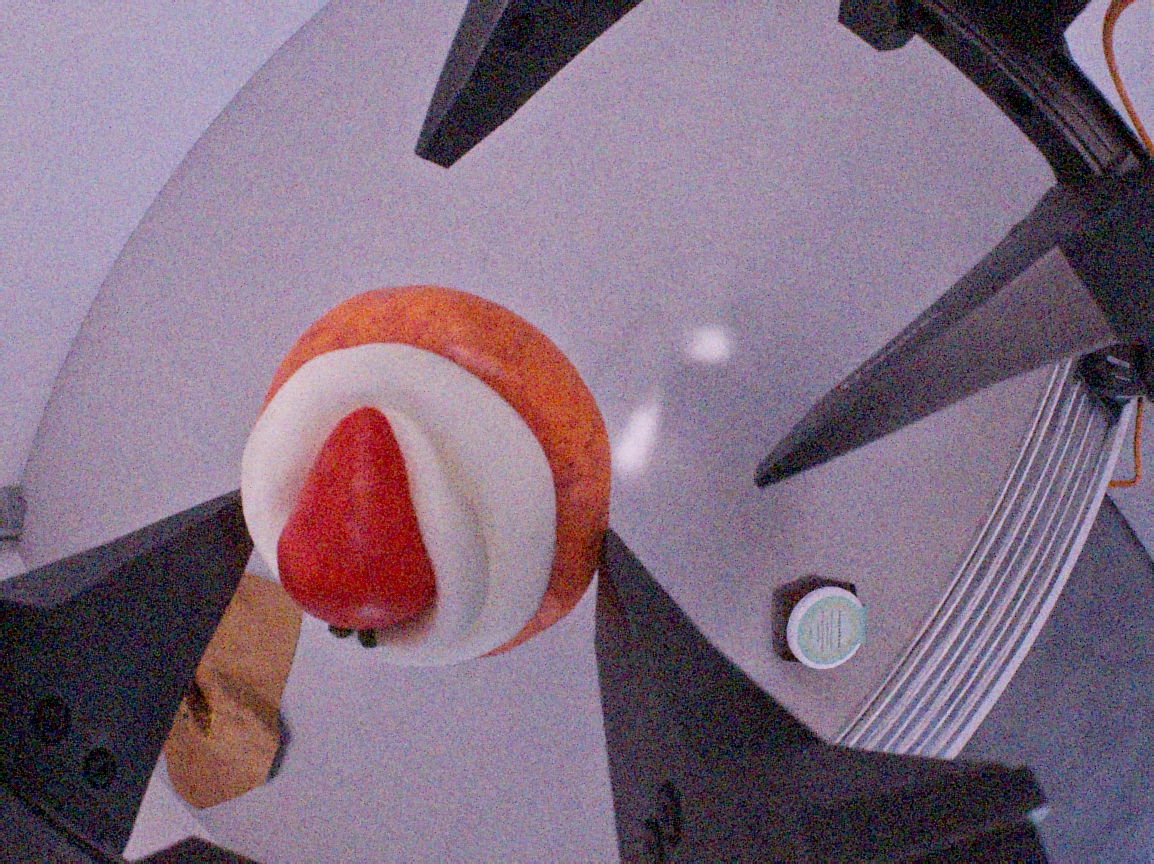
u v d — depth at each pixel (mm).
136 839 303
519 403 87
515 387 87
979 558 324
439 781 375
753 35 409
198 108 435
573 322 398
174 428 429
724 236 393
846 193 387
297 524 75
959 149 379
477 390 81
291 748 390
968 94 383
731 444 379
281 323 425
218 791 380
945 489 358
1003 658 310
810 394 376
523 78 90
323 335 93
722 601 369
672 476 381
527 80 92
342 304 95
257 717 359
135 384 441
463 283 410
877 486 365
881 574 358
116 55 294
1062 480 321
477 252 411
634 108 411
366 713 386
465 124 89
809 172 391
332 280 423
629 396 389
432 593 81
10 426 412
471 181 418
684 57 413
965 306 63
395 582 75
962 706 310
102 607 59
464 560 77
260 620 397
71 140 313
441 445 79
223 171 454
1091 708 895
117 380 445
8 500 423
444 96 82
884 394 66
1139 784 793
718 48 411
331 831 379
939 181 379
